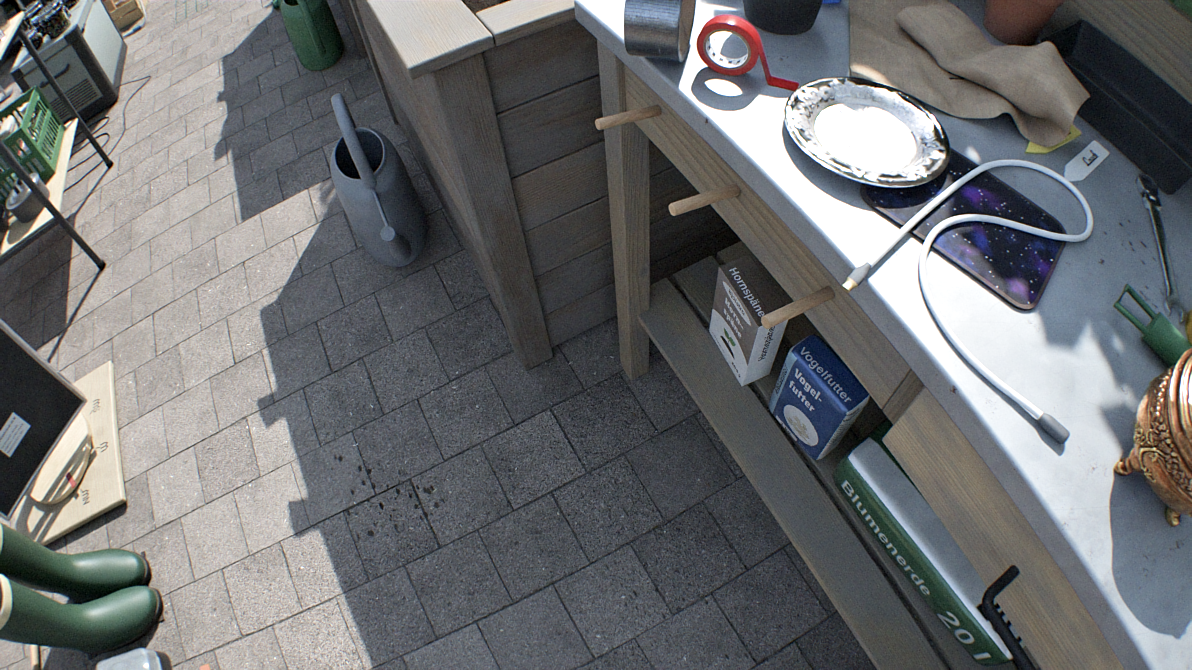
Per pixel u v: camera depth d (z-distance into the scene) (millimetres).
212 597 1124
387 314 1481
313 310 1504
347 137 1266
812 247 476
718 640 1056
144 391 1408
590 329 1424
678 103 563
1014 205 459
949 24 562
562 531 1188
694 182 680
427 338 1438
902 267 435
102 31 2177
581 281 1248
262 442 1318
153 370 1441
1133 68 520
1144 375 369
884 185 458
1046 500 333
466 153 854
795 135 493
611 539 1174
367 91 1975
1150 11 472
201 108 2065
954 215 455
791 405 934
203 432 1337
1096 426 354
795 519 935
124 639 1025
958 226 449
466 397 1353
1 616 737
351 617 1107
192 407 1375
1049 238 439
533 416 1322
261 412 1359
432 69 705
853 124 515
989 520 406
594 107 921
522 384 1361
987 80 514
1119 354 381
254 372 1419
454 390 1364
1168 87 489
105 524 1211
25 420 1096
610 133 808
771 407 1009
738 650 1043
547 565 1154
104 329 1529
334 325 1475
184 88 2172
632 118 656
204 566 1162
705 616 1082
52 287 1648
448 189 1276
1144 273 418
